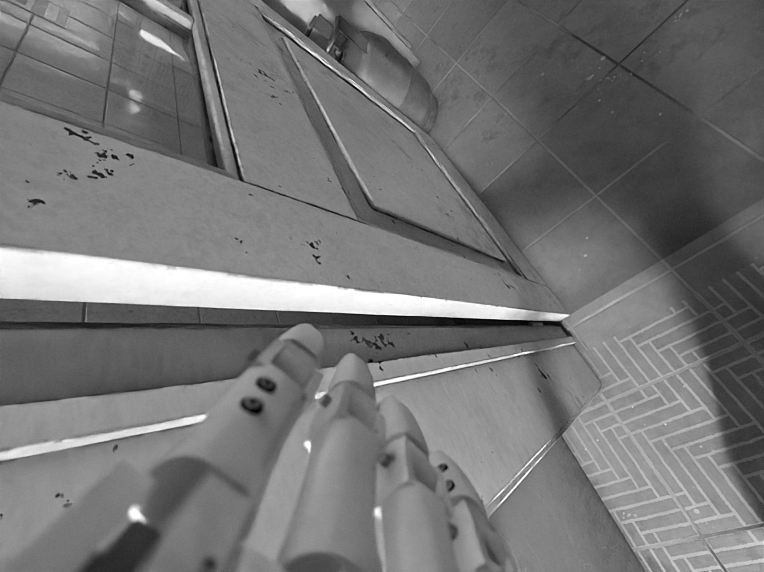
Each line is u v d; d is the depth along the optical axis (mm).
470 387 398
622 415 852
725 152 768
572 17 1054
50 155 167
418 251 441
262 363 59
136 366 174
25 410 127
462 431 333
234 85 376
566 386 657
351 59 1114
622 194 908
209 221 216
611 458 857
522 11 1181
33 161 158
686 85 832
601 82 974
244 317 611
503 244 932
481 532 68
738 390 711
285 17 1164
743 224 735
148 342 185
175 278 183
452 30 1401
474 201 1069
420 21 1545
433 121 1405
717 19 800
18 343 146
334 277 272
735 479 697
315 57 839
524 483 668
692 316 779
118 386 163
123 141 211
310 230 292
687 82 831
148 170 207
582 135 997
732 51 775
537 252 1053
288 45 708
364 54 1092
